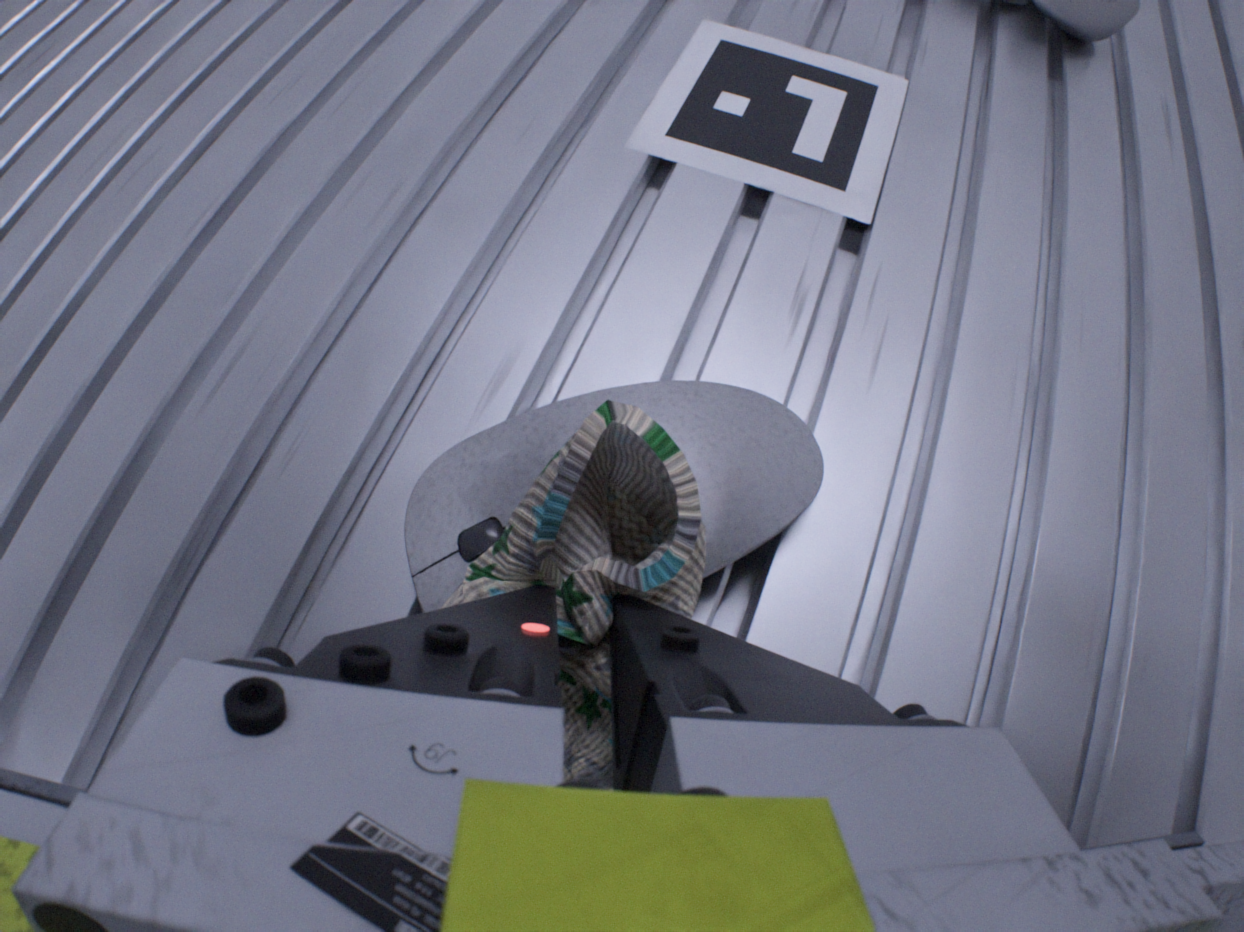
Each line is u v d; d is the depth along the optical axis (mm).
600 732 145
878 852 59
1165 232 230
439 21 272
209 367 214
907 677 168
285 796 55
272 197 231
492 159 237
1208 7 306
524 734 67
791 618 174
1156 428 196
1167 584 176
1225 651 167
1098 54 277
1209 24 299
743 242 237
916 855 59
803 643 171
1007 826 62
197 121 251
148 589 175
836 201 229
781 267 218
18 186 242
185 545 182
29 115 261
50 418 197
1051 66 288
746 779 66
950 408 198
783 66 259
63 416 198
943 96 255
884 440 194
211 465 190
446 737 65
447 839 54
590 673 132
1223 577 178
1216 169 248
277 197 231
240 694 61
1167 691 164
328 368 203
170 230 227
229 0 297
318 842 50
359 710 66
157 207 241
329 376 202
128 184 238
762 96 251
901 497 200
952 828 62
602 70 258
